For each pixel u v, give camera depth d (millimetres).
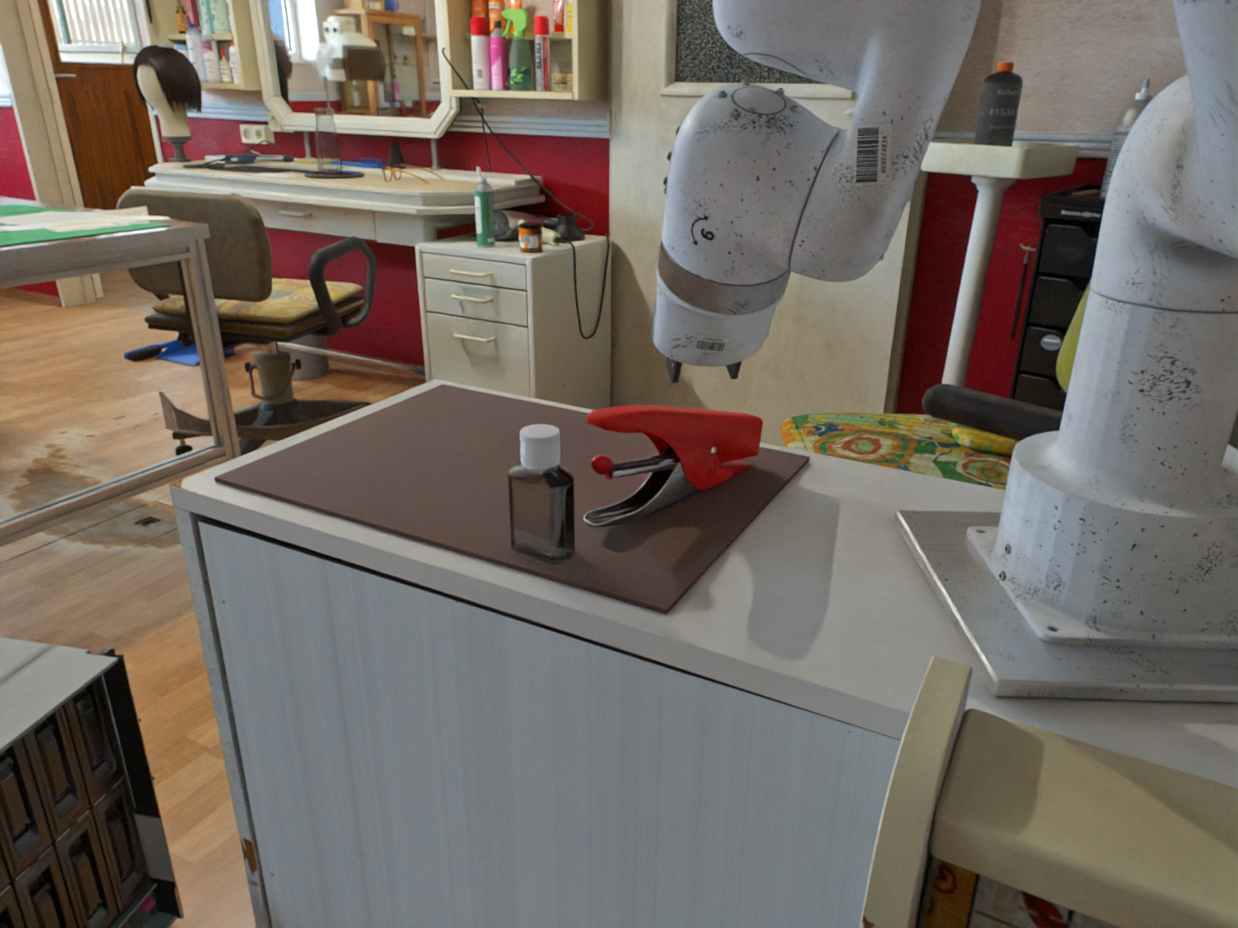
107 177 5548
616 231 2862
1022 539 511
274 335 2421
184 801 1451
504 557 572
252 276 2321
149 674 1756
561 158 2931
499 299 2584
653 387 2983
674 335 539
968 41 423
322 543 614
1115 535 467
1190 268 438
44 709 977
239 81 3271
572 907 619
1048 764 379
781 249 461
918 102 415
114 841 1142
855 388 2629
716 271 485
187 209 2301
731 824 524
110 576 2097
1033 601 508
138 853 1184
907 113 416
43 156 4282
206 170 3063
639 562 568
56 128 4309
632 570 559
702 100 459
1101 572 476
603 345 2934
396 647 616
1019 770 376
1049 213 1991
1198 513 457
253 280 2325
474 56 2770
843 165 431
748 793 510
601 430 785
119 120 5552
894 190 434
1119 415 469
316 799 729
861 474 713
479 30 2738
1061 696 451
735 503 651
